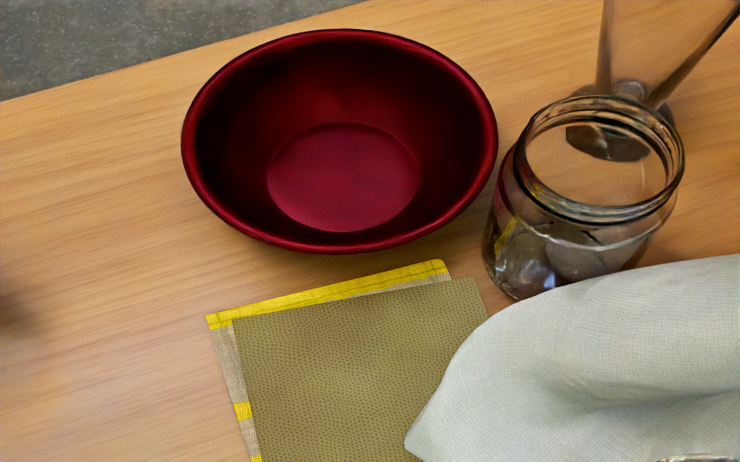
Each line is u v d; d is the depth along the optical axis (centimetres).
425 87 56.7
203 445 50.2
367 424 50.2
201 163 52.4
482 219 56.0
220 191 53.3
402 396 50.9
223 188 54.2
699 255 54.6
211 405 51.2
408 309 53.2
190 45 170.4
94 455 50.1
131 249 55.6
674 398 42.0
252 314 53.4
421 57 55.3
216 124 55.2
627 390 42.4
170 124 59.6
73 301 54.2
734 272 38.1
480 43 62.0
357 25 62.9
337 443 49.8
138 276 54.8
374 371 51.6
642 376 41.0
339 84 58.4
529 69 60.9
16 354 52.8
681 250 54.7
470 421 47.5
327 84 58.4
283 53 56.0
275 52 55.7
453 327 52.7
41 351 52.8
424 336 52.4
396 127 58.6
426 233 49.7
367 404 50.7
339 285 54.1
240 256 55.2
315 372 51.6
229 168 55.8
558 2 63.4
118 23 173.1
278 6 174.0
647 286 42.0
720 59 60.9
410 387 51.1
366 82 58.2
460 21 62.8
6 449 50.3
